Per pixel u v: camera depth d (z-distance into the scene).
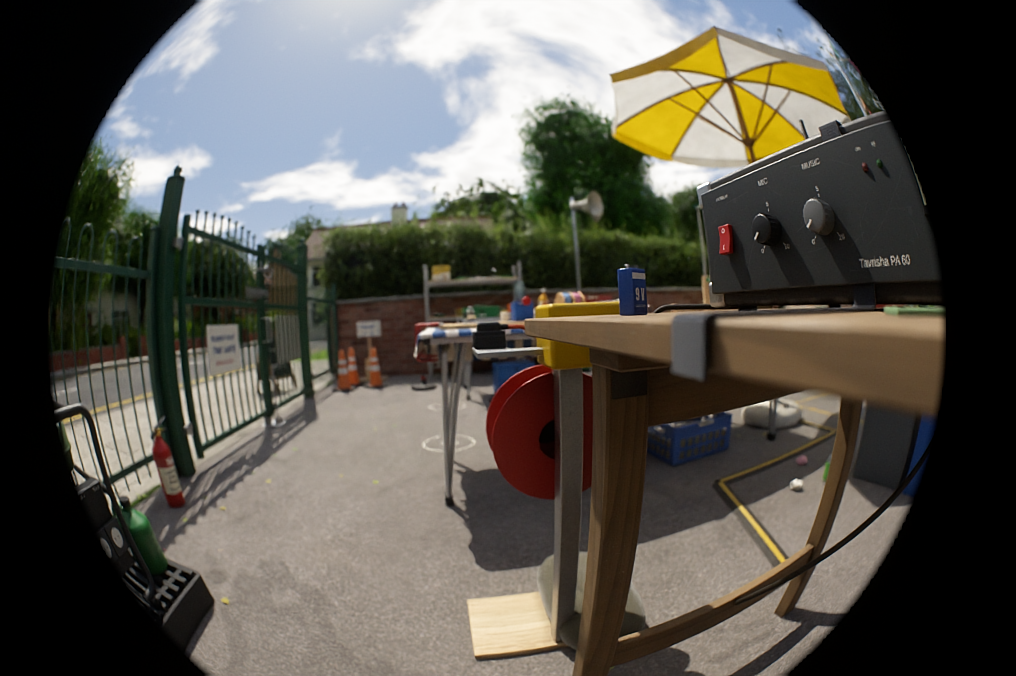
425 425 2.751
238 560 0.872
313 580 0.876
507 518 1.351
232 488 1.428
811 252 0.229
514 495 1.555
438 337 1.392
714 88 2.089
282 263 3.039
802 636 0.346
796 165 0.223
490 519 1.349
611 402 0.378
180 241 1.467
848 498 0.843
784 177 0.243
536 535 1.209
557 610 0.643
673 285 6.347
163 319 1.386
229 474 1.588
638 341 0.207
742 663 0.390
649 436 1.906
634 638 0.424
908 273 0.118
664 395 0.398
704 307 0.485
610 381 0.377
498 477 1.764
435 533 1.244
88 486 0.296
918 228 0.093
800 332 0.090
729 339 0.129
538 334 0.447
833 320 0.079
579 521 0.637
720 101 2.218
